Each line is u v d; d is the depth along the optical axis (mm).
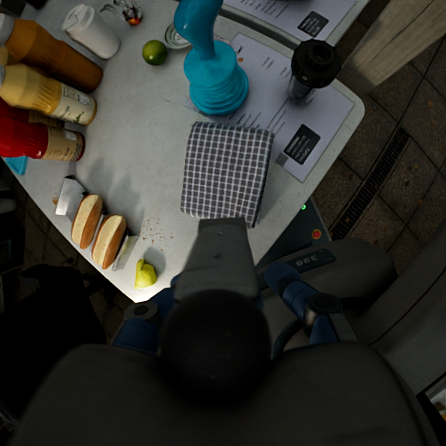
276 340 187
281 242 870
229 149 289
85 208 384
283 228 370
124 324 80
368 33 209
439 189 901
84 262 1384
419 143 875
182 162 372
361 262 161
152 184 389
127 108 364
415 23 140
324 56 186
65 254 1410
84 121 361
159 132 366
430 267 103
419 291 101
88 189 415
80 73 294
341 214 1045
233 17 308
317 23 274
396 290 121
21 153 243
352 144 958
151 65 338
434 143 851
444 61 706
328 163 335
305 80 214
